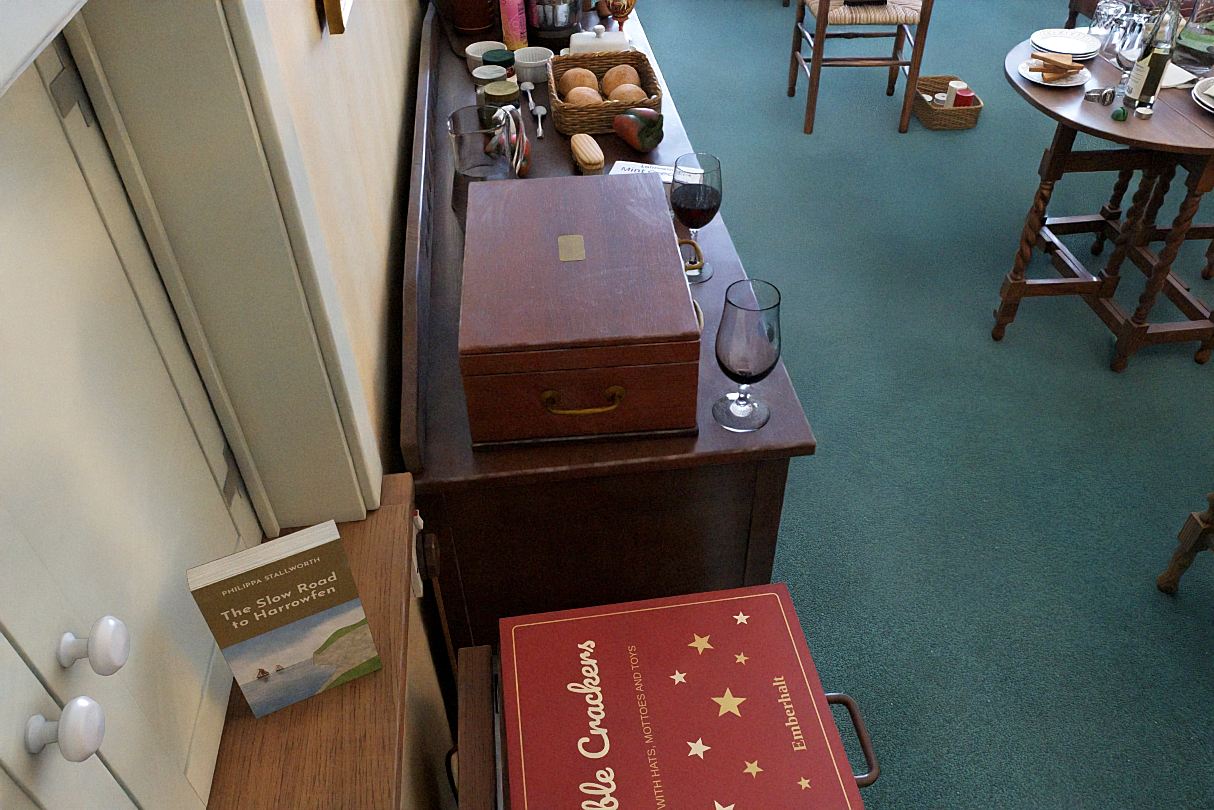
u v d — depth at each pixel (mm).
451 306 1340
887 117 3887
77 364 591
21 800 486
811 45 3651
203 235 719
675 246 1159
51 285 568
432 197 1548
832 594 2067
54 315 568
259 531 924
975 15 4765
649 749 955
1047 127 3787
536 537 1211
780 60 4371
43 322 554
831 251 3121
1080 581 2080
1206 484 2293
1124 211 3278
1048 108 2263
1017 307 2649
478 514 1166
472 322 1047
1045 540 2171
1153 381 2588
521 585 1273
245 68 651
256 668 748
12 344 519
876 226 3236
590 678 1019
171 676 689
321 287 782
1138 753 1775
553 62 1878
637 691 1006
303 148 837
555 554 1238
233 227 718
